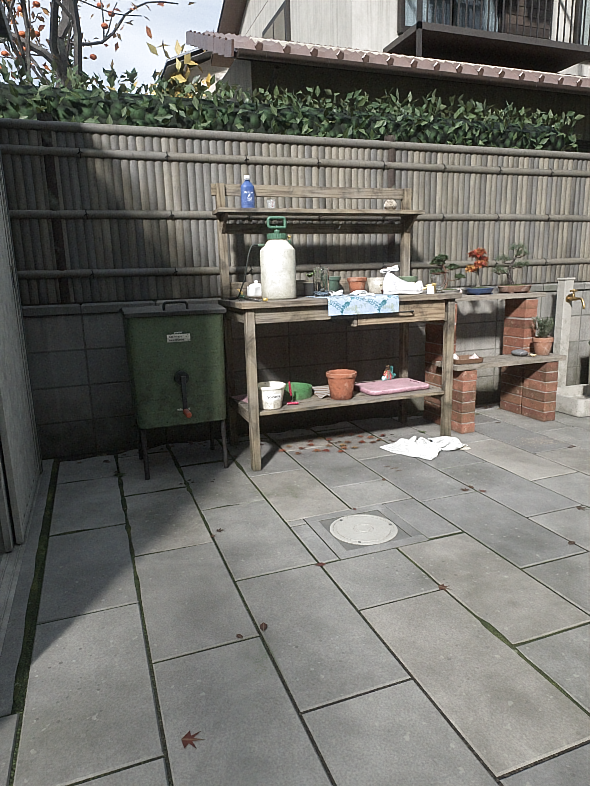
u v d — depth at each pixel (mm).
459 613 1602
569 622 1547
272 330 3418
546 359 3453
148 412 2662
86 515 2343
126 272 3070
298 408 2845
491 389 4096
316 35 8100
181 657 1451
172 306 2741
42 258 2933
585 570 1808
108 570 1897
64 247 2953
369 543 2030
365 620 1590
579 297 3807
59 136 2846
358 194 3238
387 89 5961
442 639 1491
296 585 1771
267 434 3454
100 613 1653
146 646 1506
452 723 1220
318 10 7954
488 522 2168
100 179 2949
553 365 3493
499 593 1694
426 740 1173
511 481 2578
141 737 1202
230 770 1115
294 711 1260
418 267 3706
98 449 3192
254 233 3063
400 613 1610
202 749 1166
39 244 2912
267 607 1659
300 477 2711
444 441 3047
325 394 3063
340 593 1720
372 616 1599
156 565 1919
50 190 2872
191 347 2667
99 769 1127
